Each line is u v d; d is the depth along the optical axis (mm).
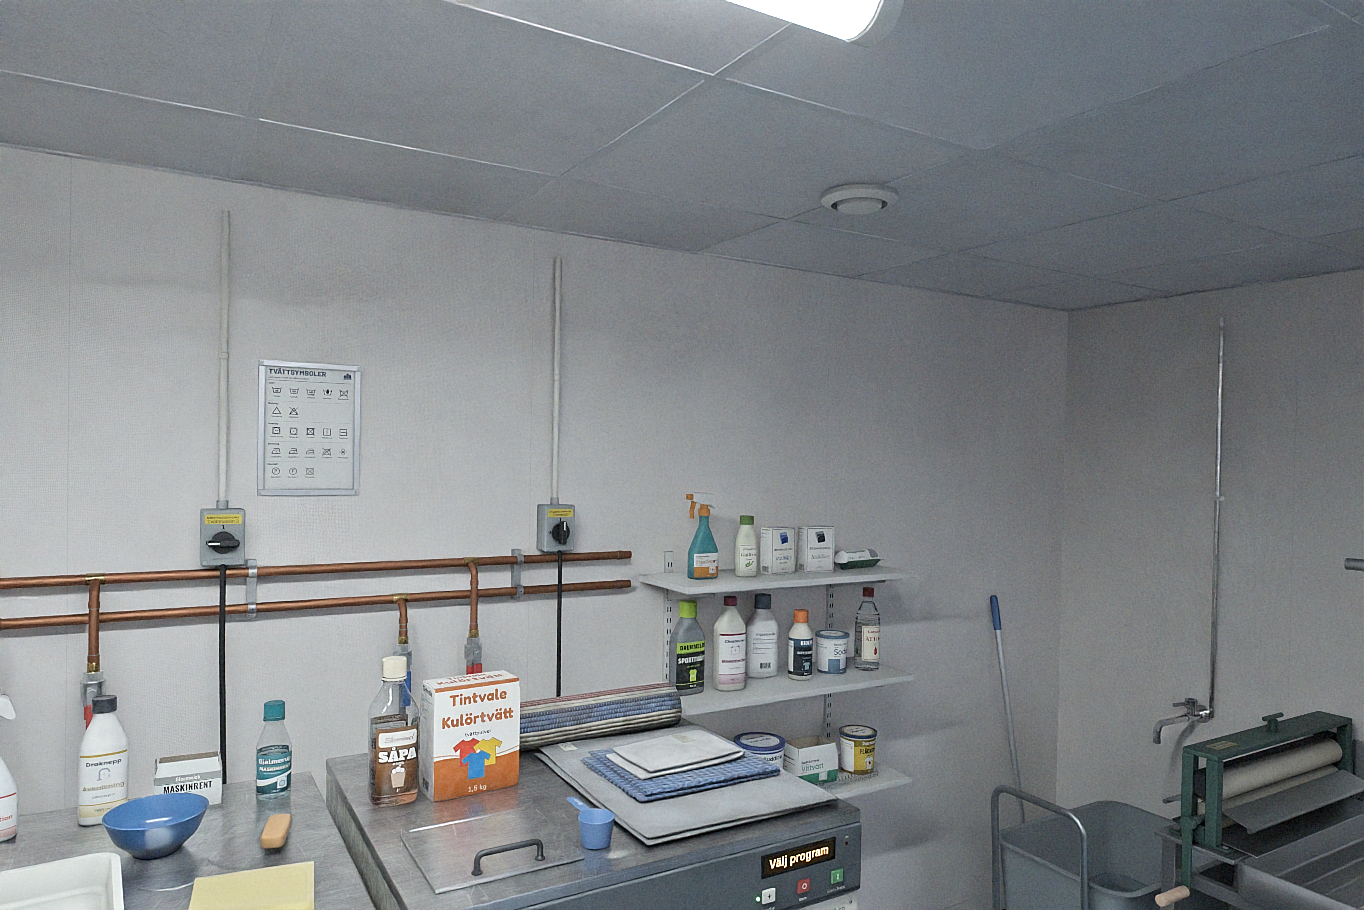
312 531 2057
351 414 2094
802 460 2788
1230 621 2909
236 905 1240
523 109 1519
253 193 1979
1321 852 2346
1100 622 3308
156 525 1897
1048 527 3405
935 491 3090
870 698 2955
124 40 1288
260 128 1633
